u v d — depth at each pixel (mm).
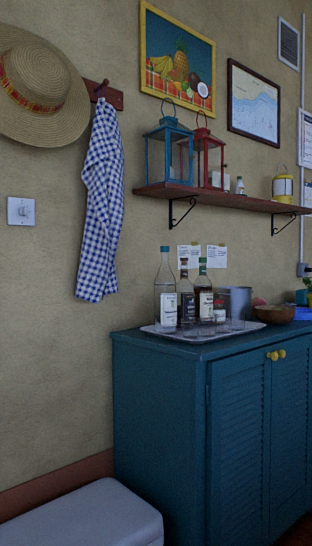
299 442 1516
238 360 1208
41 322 1232
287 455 1443
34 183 1203
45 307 1240
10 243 1158
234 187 1889
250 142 1969
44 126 1134
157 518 1114
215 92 1773
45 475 1251
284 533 1510
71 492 1239
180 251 1646
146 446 1288
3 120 1055
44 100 1071
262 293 2083
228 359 1173
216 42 1767
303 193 2357
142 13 1450
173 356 1176
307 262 2418
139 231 1493
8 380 1165
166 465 1215
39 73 1029
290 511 1469
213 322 1535
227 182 1776
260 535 1330
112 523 1091
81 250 1297
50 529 1068
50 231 1244
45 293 1239
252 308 1795
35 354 1222
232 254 1893
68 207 1285
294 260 2306
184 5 1621
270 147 2095
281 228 2195
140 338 1295
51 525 1084
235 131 1856
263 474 1329
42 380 1240
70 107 1205
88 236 1280
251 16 1944
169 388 1194
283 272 2224
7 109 1065
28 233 1195
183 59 1615
